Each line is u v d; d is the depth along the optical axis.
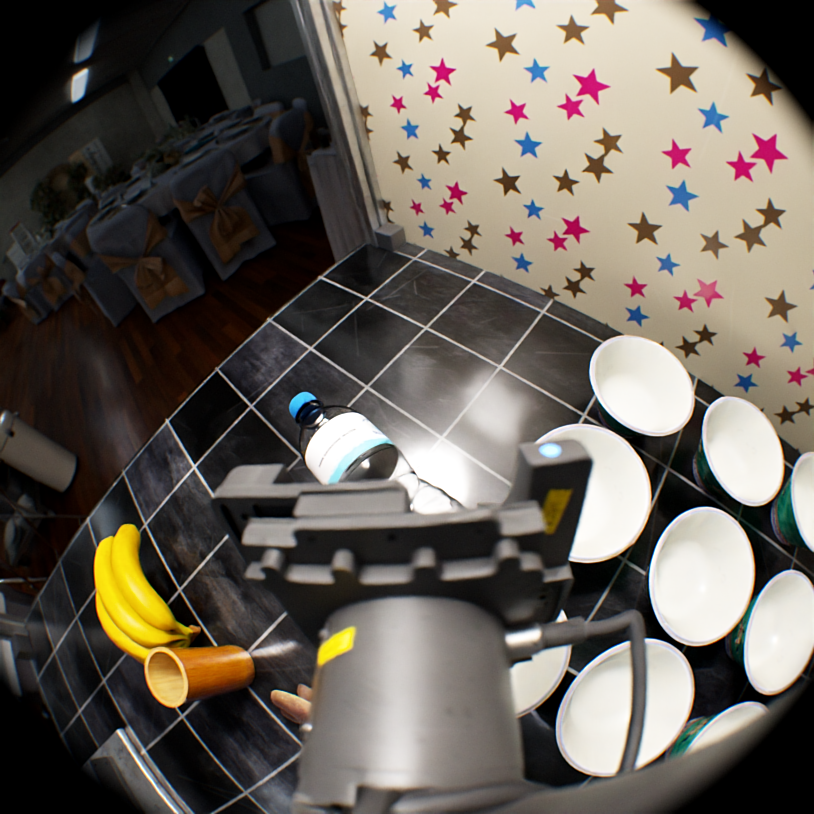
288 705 0.217
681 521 0.229
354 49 0.305
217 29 2.770
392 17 0.240
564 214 0.348
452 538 0.077
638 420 0.336
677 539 0.252
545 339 0.428
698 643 0.169
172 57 3.625
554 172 0.313
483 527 0.075
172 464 0.422
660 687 0.178
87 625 0.298
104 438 1.511
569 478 0.091
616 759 0.142
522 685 0.208
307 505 0.087
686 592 0.233
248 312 1.780
